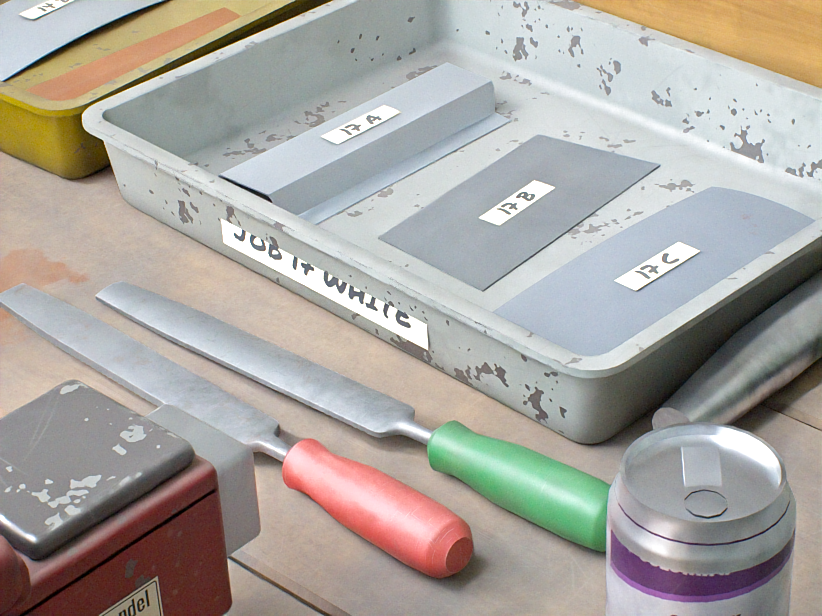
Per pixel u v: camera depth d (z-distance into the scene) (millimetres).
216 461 761
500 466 863
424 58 1249
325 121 1185
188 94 1134
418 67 1240
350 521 853
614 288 996
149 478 714
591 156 1132
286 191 1082
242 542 782
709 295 913
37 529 688
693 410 884
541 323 978
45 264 1070
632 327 970
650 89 1153
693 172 1114
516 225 1069
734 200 1072
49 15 1302
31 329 1013
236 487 768
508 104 1193
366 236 1071
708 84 1121
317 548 861
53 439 731
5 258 1077
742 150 1118
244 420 919
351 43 1210
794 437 912
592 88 1185
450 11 1250
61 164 1135
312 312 1018
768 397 940
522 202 1091
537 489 849
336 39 1201
